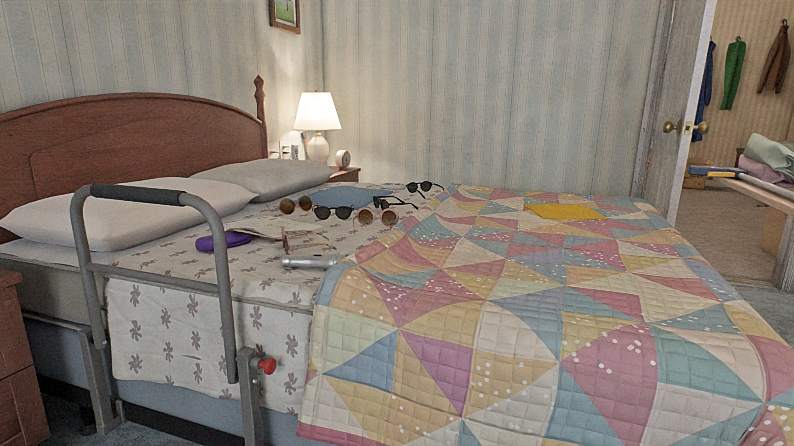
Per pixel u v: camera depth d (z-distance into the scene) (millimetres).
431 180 3032
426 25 2789
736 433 646
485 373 751
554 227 1402
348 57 3016
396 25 2853
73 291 1151
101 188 924
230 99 2238
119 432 1364
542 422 736
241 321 960
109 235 1120
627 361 690
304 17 2800
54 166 1417
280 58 2603
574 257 1123
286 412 983
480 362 752
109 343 1156
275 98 2596
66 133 1447
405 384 818
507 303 845
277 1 2505
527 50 2627
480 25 2681
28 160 1349
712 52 5449
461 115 2853
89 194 948
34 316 1229
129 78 1700
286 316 918
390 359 817
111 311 1075
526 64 2648
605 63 2506
